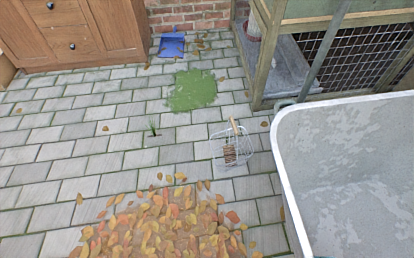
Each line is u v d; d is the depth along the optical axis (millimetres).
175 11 1664
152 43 1695
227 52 1608
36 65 1417
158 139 1161
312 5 824
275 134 432
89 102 1326
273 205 948
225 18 1764
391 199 611
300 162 564
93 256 829
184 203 948
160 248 842
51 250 856
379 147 574
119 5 1224
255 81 1161
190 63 1540
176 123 1223
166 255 830
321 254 534
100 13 1241
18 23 1219
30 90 1394
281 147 488
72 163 1083
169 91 1374
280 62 1439
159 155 1104
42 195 986
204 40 1704
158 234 875
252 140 1149
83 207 953
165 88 1390
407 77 1098
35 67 1461
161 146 1134
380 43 1619
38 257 845
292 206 349
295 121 487
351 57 1526
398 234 559
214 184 1010
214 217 909
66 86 1417
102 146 1137
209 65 1521
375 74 1418
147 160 1086
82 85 1415
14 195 991
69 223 917
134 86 1404
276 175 1031
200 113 1265
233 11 1630
